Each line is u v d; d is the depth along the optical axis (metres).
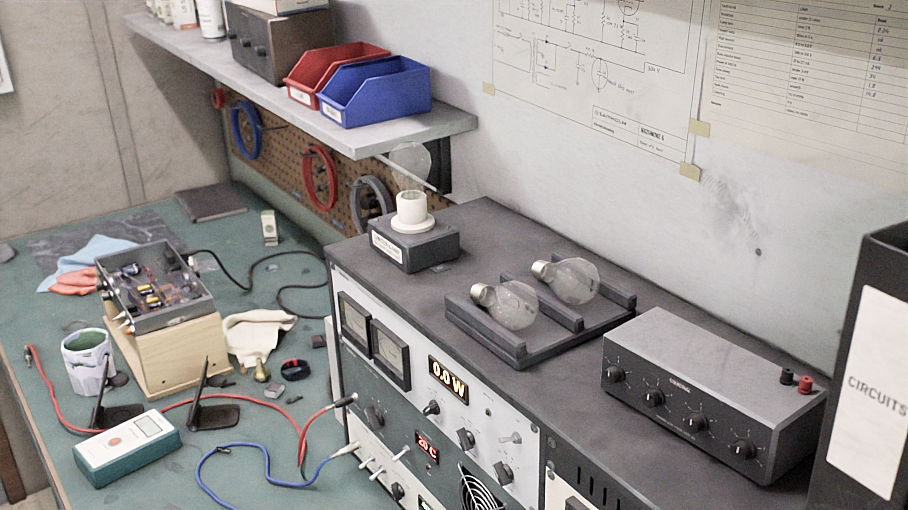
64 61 2.247
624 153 1.179
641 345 0.898
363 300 1.226
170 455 1.478
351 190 1.812
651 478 0.831
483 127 1.440
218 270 2.061
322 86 1.472
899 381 0.578
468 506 1.128
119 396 1.631
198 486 1.408
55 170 2.334
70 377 1.625
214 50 1.867
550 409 0.928
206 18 1.904
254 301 1.927
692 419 0.835
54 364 1.731
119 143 2.395
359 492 1.385
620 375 0.910
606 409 0.925
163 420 1.498
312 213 2.173
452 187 1.577
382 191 1.722
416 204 1.204
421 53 1.533
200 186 2.586
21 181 2.295
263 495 1.385
